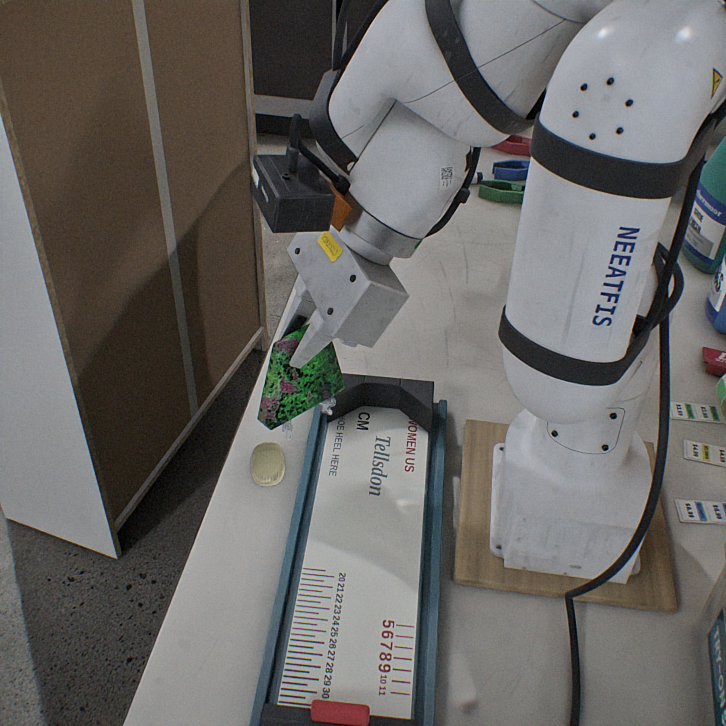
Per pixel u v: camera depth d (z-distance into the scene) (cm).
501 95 57.4
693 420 89.6
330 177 68.1
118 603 166.3
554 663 68.6
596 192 44.7
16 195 119.0
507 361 56.2
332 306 69.2
